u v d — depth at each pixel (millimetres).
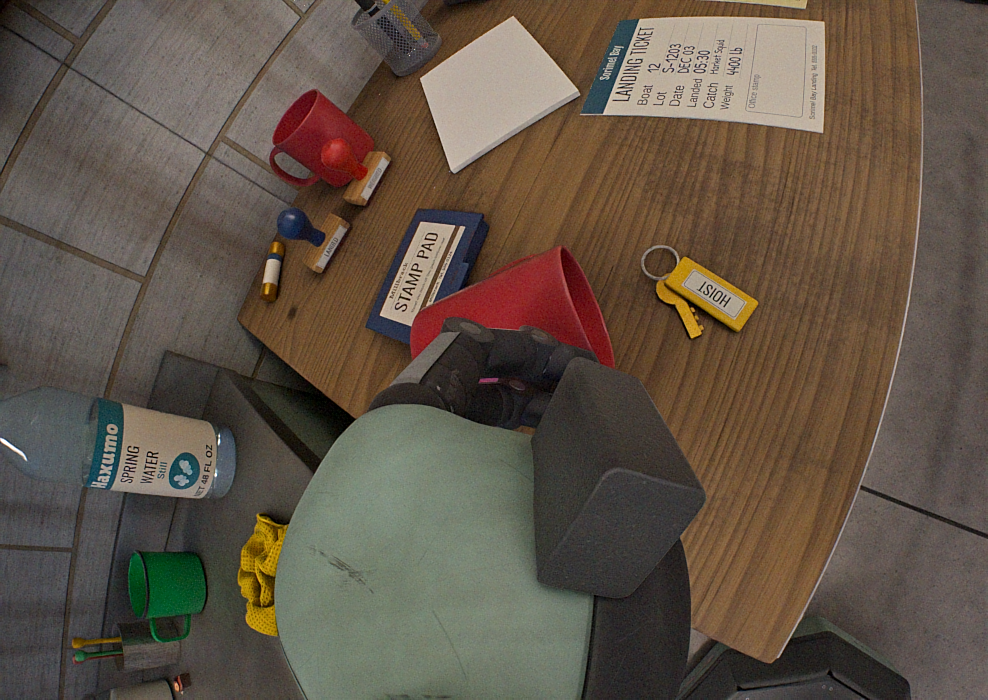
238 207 478
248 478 408
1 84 206
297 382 640
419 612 50
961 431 701
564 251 246
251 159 470
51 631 334
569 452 55
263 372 583
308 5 439
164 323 439
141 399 432
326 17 467
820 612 746
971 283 761
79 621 371
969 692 498
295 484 368
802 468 198
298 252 482
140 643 360
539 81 369
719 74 290
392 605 52
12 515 295
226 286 499
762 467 209
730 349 236
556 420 66
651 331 261
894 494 748
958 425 709
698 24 314
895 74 220
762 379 222
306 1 434
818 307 217
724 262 251
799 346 217
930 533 676
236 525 399
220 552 403
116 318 384
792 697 541
